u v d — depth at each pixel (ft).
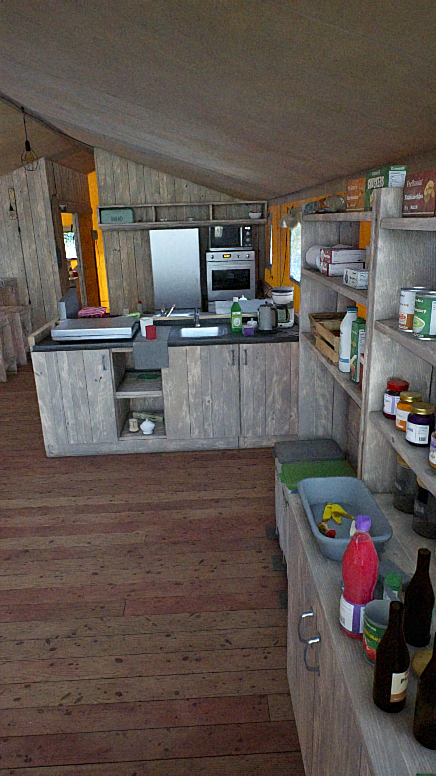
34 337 12.873
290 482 8.233
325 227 8.695
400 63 4.091
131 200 22.176
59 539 10.248
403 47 3.813
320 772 4.568
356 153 7.682
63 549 9.933
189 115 8.666
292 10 3.788
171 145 13.003
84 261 29.655
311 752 4.984
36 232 24.347
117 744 6.188
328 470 8.531
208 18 4.314
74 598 8.623
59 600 8.589
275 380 13.357
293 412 13.653
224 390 13.387
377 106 5.176
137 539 10.170
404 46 3.791
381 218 4.841
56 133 20.715
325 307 9.115
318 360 9.410
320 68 4.614
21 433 15.544
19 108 15.880
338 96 5.262
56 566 9.443
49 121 18.407
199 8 4.199
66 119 15.681
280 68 4.912
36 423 16.291
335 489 5.559
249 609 8.264
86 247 30.301
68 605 8.467
